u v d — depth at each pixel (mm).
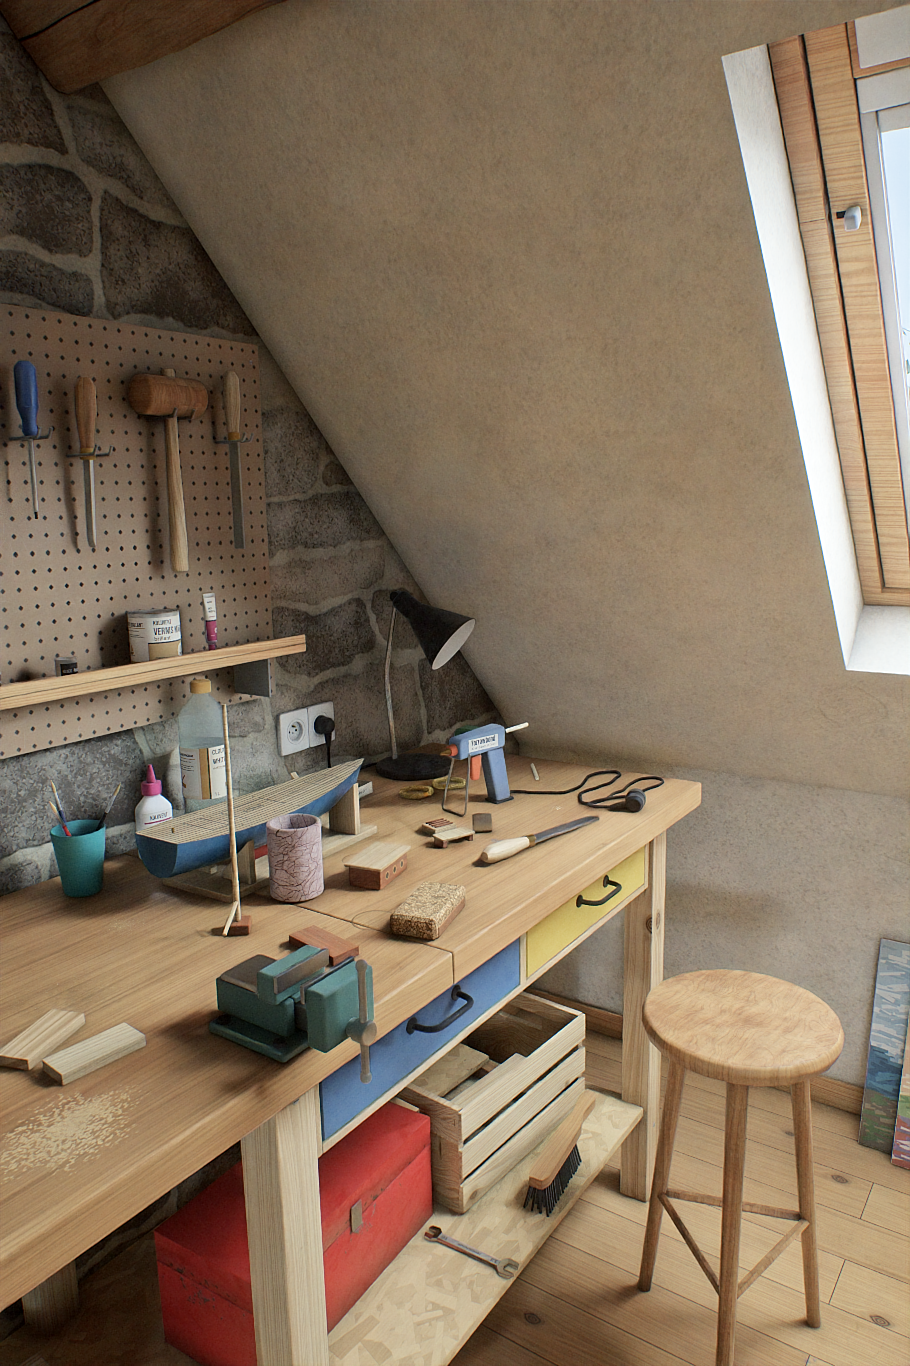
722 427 1452
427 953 1162
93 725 1452
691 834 2353
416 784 1875
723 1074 1368
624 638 2003
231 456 1595
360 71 1224
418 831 1602
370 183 1356
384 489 1926
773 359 1320
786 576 1655
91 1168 787
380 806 1741
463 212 1333
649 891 1829
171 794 1634
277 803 1466
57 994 1077
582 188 1231
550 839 1551
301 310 1616
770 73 1174
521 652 2215
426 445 1765
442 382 1618
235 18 1145
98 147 1414
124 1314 1433
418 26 1147
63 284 1388
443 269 1426
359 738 2038
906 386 1491
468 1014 1321
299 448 1816
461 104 1206
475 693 2398
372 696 2062
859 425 1553
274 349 1722
